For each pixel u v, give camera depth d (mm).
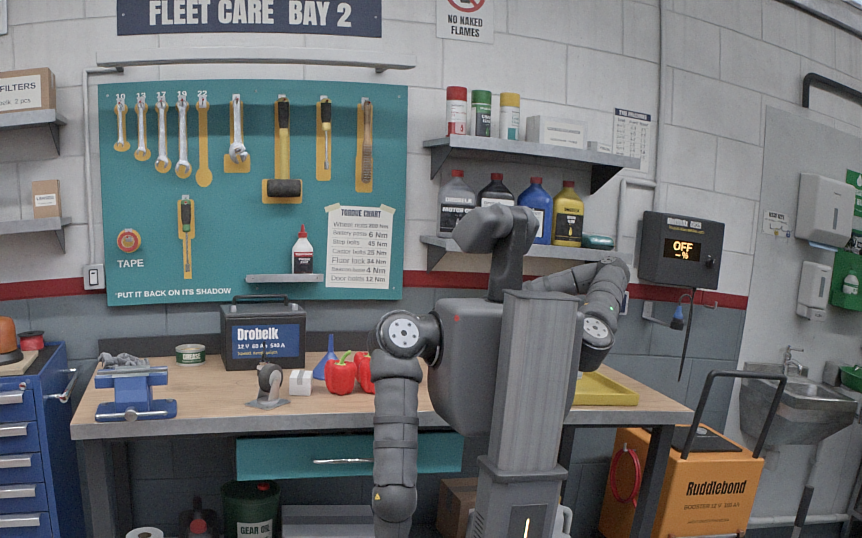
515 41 1968
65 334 2287
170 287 2228
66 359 2310
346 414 1775
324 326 2367
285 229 2181
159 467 2534
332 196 2146
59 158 2028
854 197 2140
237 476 1873
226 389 1963
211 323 2325
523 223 1317
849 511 2939
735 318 2477
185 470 2549
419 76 2011
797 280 2415
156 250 2170
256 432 1839
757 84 2041
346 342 2377
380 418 1420
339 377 1864
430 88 2032
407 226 2237
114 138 1996
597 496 2776
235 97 1972
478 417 1420
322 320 2357
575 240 2148
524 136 2121
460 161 2150
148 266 2190
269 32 1911
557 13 1924
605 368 2284
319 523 2337
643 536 2105
